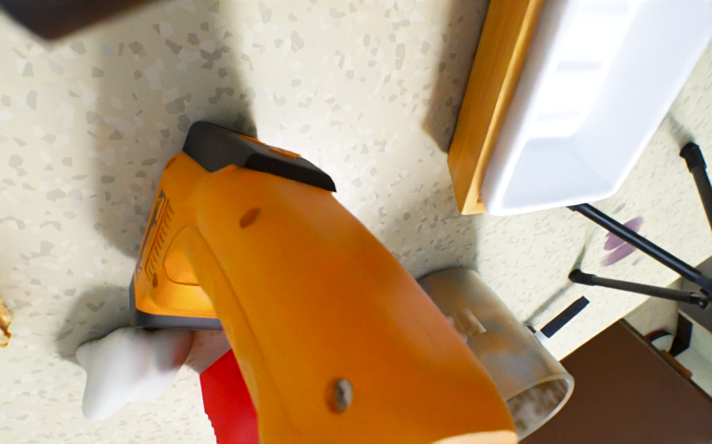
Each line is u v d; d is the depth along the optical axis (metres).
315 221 0.098
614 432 0.728
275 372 0.078
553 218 0.310
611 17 0.186
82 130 0.160
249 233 0.097
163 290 0.152
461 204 0.212
